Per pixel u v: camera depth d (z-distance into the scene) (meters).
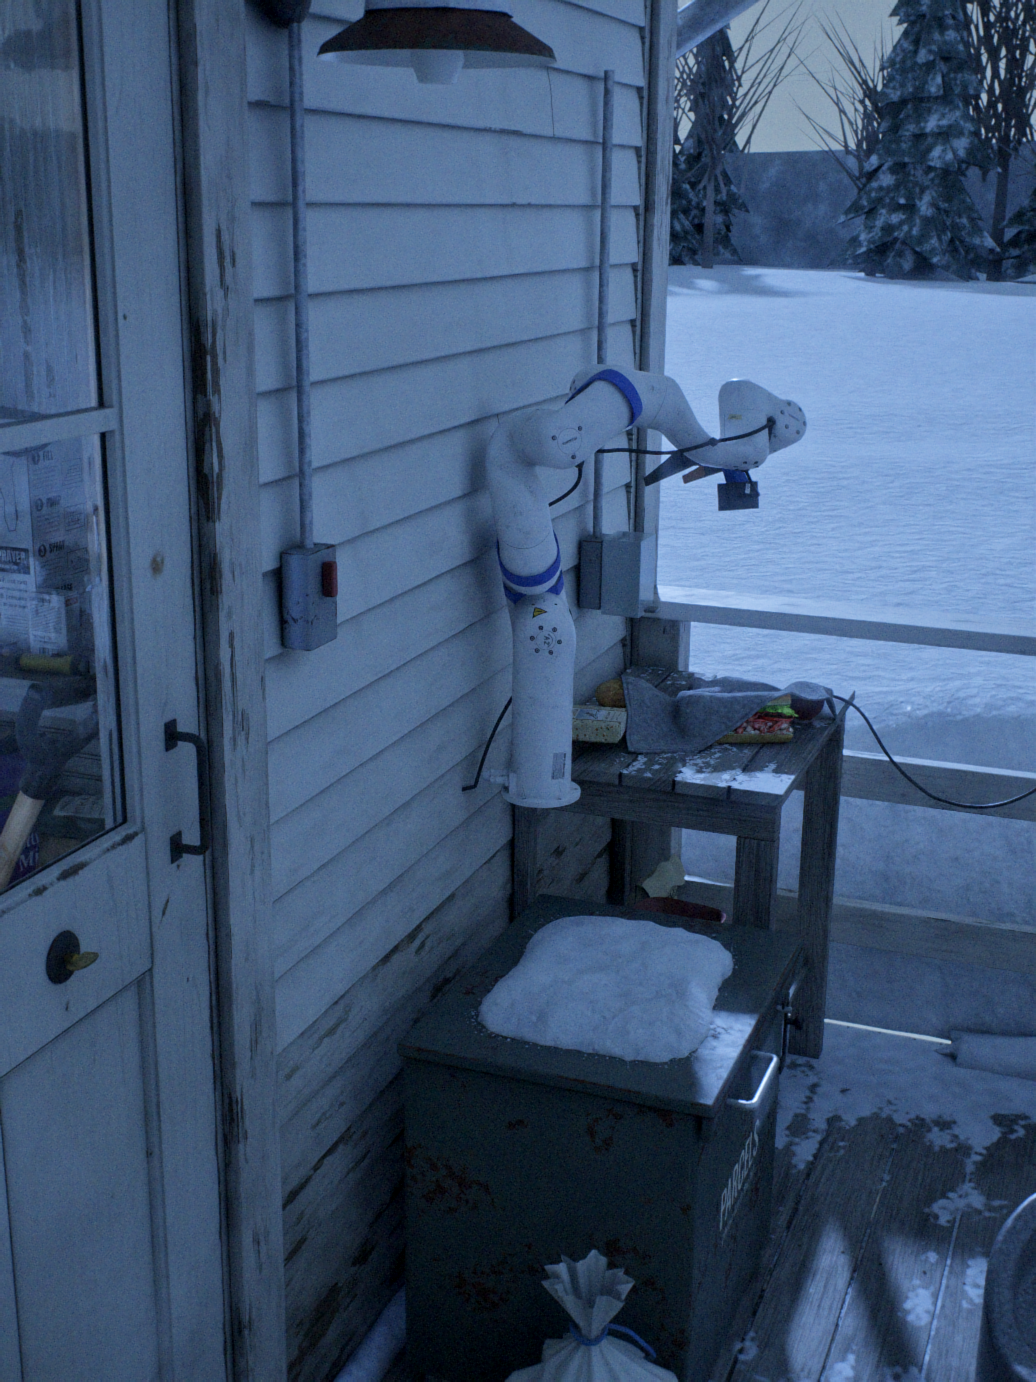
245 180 1.796
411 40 1.694
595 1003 2.320
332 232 2.051
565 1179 2.252
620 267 3.144
